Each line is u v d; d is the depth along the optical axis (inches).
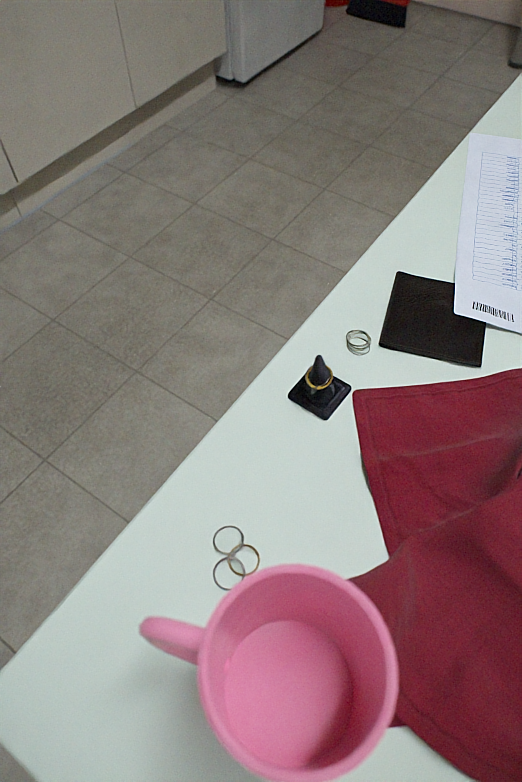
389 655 8.78
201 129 78.69
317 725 11.25
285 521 14.02
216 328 56.87
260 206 68.42
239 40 78.36
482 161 22.98
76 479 47.12
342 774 7.91
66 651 12.31
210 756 11.16
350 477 14.71
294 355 17.13
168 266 62.32
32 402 51.75
